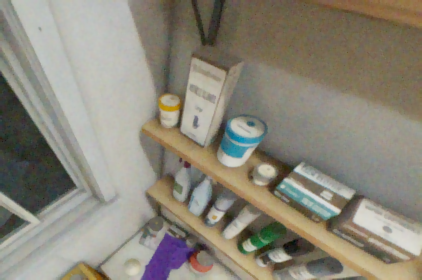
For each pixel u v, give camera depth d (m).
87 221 0.664
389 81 0.263
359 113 0.304
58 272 0.815
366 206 0.335
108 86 0.403
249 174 0.430
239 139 0.366
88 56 0.337
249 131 0.369
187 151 0.465
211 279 1.082
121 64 0.391
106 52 0.354
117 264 1.127
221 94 0.346
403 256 0.306
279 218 0.388
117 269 1.113
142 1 0.340
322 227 0.368
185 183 0.654
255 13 0.310
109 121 0.467
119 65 0.389
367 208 0.333
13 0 0.228
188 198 0.784
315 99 0.330
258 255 0.656
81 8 0.287
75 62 0.329
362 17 0.244
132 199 0.850
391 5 0.153
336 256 0.354
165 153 0.759
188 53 0.428
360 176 0.360
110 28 0.332
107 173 0.578
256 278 0.640
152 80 0.476
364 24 0.246
